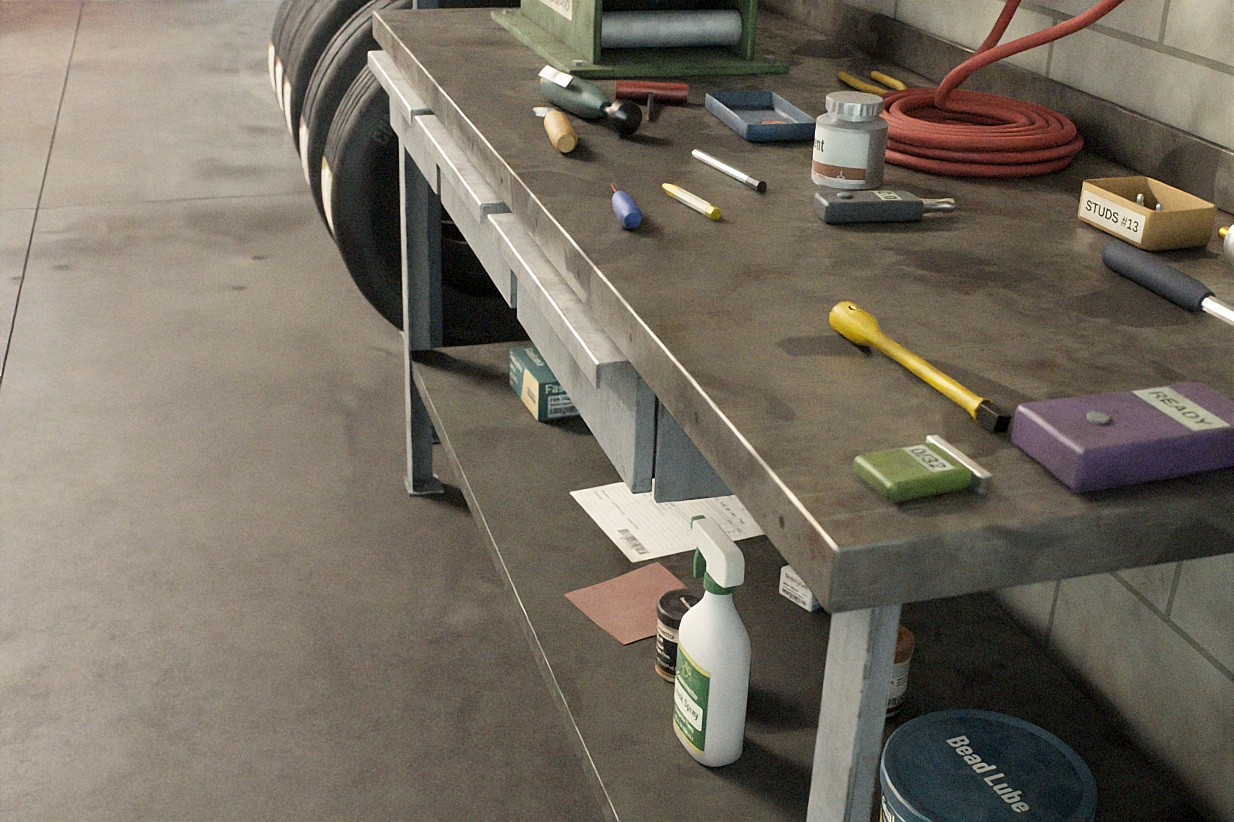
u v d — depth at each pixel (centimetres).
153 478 269.3
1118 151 160.0
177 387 307.3
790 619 183.8
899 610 90.9
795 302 115.2
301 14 353.4
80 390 304.2
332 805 188.1
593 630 180.0
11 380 307.7
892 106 163.5
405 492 267.9
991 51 156.6
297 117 338.4
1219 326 113.8
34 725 200.7
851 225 134.7
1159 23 152.7
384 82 213.8
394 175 276.8
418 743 200.7
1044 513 84.1
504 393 244.8
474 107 173.4
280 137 503.2
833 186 146.5
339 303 356.3
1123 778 156.5
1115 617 170.6
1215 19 144.3
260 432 288.8
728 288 117.6
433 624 228.1
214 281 367.9
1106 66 162.4
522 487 214.1
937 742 136.1
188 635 222.6
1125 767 158.2
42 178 448.8
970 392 96.0
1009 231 134.9
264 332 337.4
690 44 199.7
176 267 376.7
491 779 194.2
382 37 226.7
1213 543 88.3
